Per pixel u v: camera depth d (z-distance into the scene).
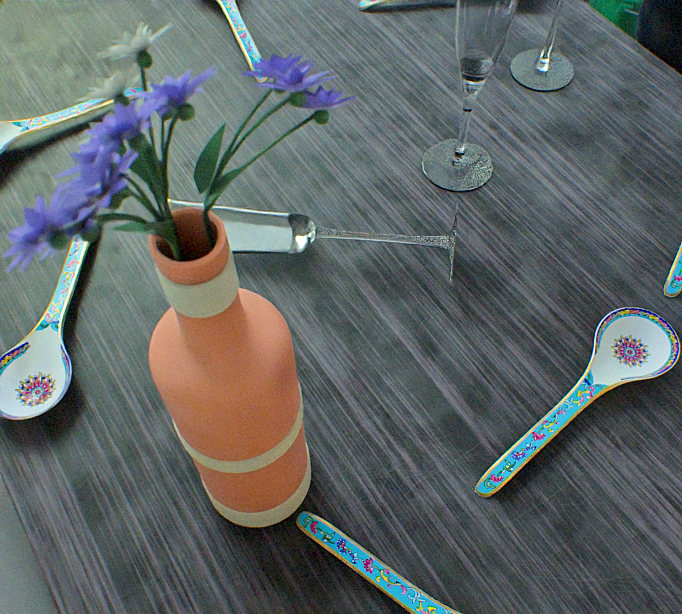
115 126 0.227
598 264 0.675
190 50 0.827
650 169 0.737
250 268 0.670
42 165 0.734
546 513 0.553
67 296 0.636
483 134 0.762
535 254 0.681
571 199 0.716
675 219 0.703
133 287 0.658
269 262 0.674
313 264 0.673
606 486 0.564
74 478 0.565
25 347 0.606
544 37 0.843
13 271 0.666
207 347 0.360
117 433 0.584
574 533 0.545
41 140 0.752
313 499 0.557
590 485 0.565
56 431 0.585
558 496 0.560
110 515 0.550
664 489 0.564
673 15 0.861
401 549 0.538
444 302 0.652
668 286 0.656
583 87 0.800
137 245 0.683
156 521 0.548
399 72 0.811
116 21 0.851
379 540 0.541
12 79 0.798
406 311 0.647
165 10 0.863
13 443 0.580
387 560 0.534
